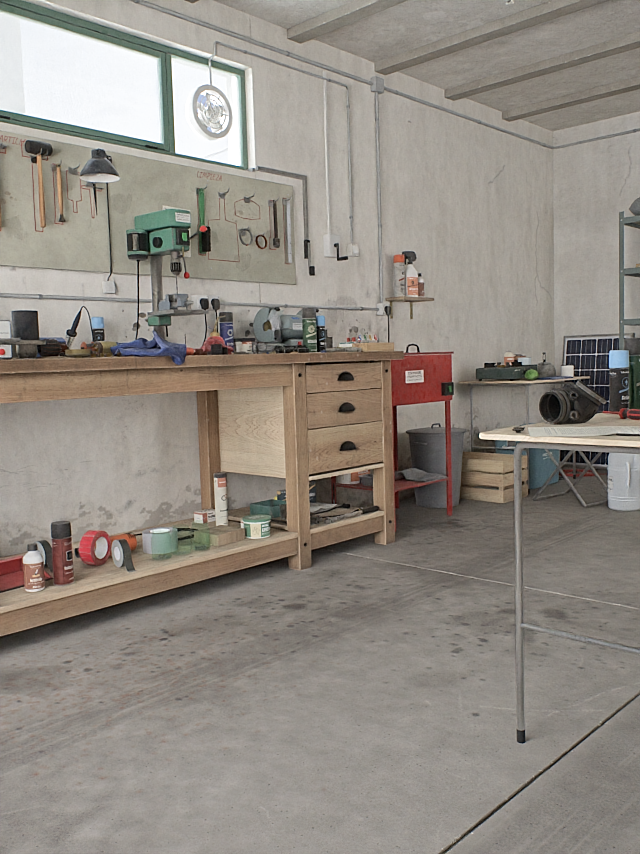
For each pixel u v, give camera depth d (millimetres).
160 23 3554
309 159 4259
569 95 5290
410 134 4886
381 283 4696
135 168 3448
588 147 5997
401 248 4856
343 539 3566
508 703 2024
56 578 2645
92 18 3332
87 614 2855
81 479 3340
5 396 2423
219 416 3744
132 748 1847
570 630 2539
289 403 3322
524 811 1545
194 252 3691
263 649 2455
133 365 2687
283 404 3347
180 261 3350
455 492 4658
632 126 5766
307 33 4051
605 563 3324
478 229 5465
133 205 3447
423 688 2131
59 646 2536
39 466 3203
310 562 3399
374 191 4656
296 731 1907
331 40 4277
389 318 4793
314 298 4320
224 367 3040
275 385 3236
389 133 4739
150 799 1629
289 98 4139
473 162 5396
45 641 2587
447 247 5206
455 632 2553
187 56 3726
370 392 3655
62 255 3215
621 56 4640
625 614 2676
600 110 5672
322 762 1757
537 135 6010
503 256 5711
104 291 3373
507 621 2643
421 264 5008
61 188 3168
